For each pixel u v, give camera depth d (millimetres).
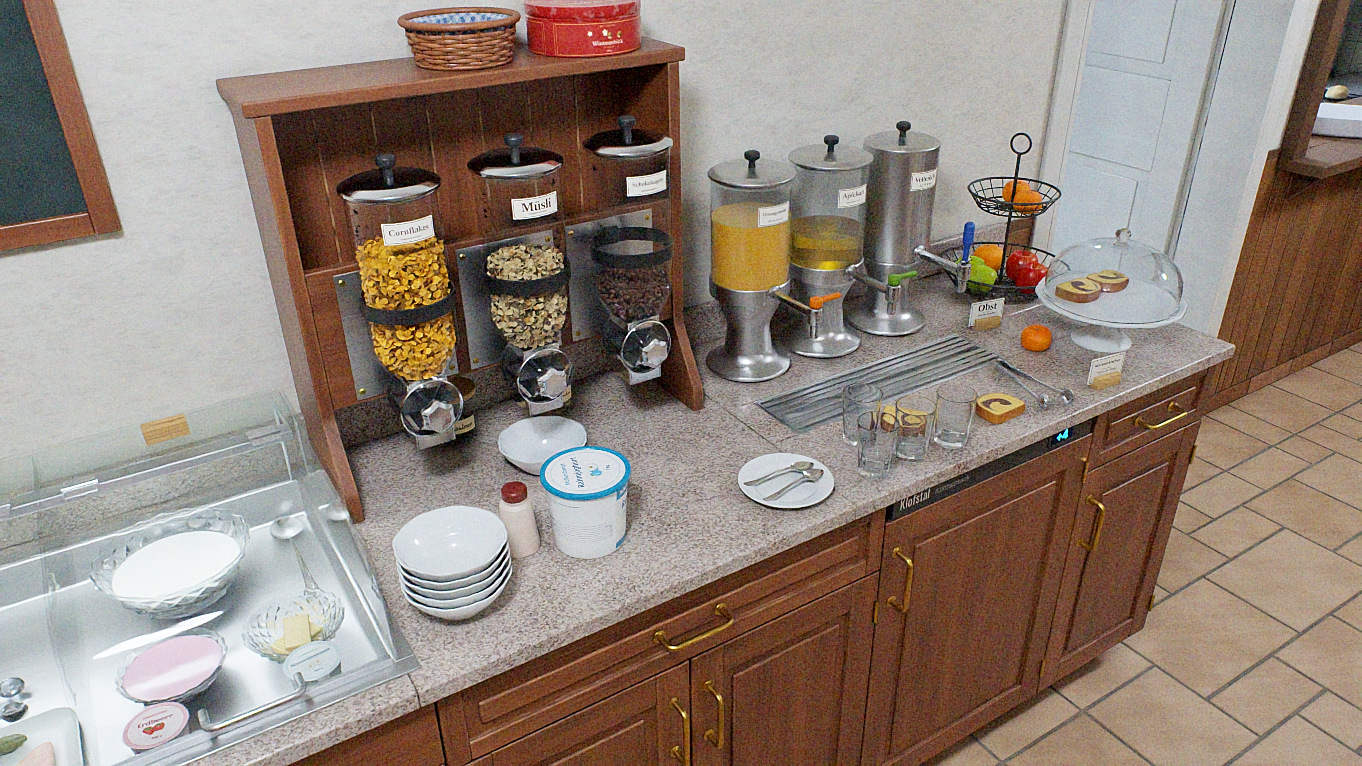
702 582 1459
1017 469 1843
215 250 1530
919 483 1656
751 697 1680
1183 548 2907
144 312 1511
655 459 1717
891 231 2027
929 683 1993
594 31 1520
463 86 1438
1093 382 1916
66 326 1460
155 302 1513
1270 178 3160
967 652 2027
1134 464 2087
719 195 2011
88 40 1334
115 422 1553
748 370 1961
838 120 2101
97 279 1457
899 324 2140
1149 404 2032
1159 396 2042
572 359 1951
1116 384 1930
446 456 1735
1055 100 2433
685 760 1581
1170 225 3312
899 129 1991
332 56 1508
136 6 1348
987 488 1814
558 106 1724
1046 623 2164
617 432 1799
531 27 1554
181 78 1411
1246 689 2420
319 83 1391
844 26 2010
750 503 1598
